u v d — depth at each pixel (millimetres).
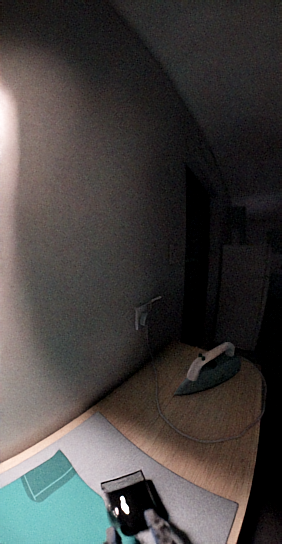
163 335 617
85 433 194
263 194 1996
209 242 1634
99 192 297
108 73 206
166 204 555
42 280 211
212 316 1680
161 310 584
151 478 116
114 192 335
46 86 116
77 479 86
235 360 424
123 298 398
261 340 1736
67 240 249
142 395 351
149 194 457
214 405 306
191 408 304
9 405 120
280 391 850
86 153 246
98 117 240
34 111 125
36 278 202
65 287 252
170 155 549
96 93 209
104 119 256
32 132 141
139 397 342
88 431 201
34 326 195
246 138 903
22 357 167
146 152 415
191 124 749
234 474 111
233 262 1587
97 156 271
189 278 1324
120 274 383
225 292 1668
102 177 296
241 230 1984
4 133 103
